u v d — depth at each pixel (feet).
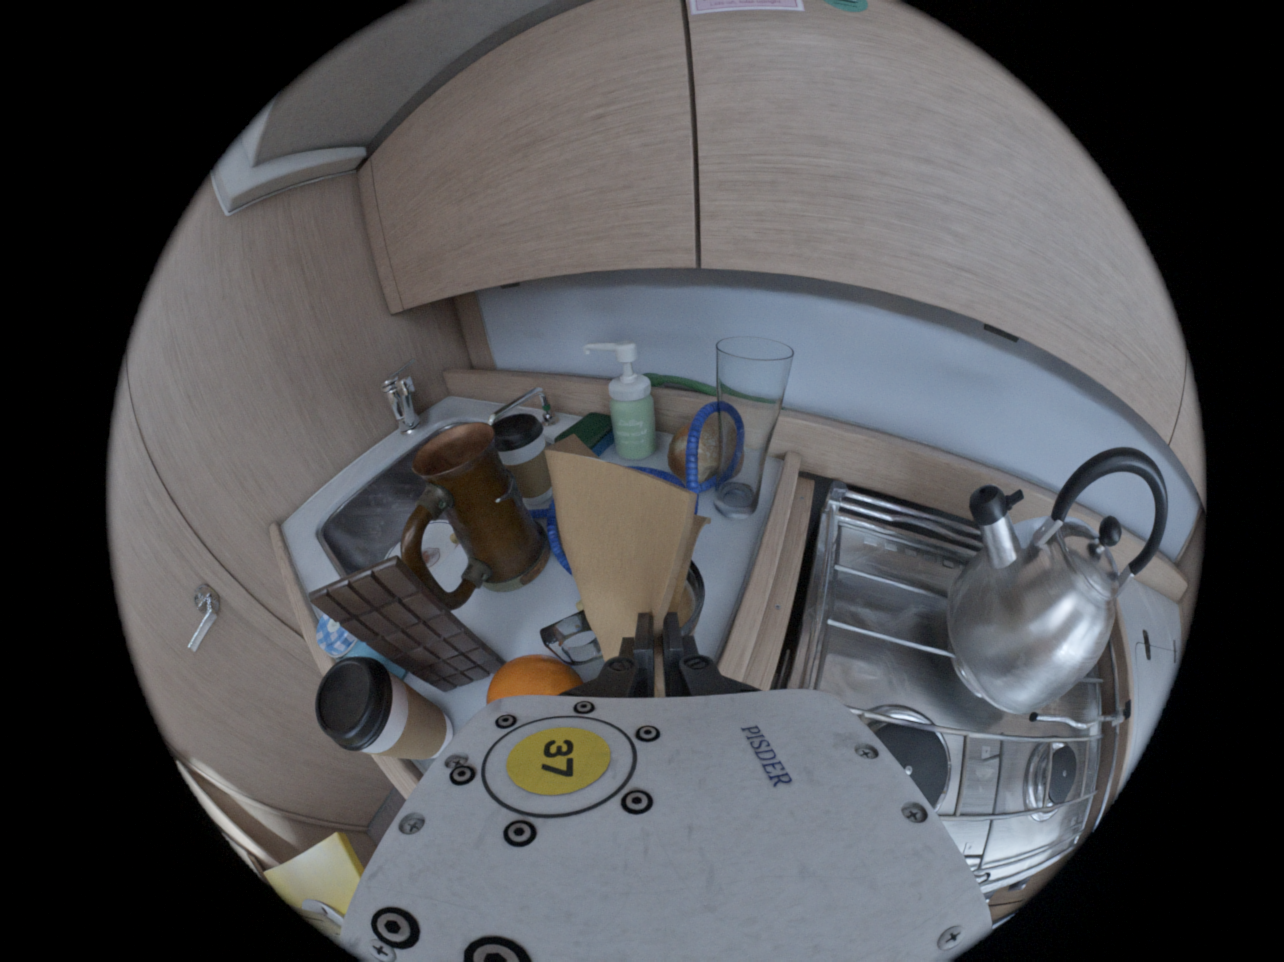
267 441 1.134
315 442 1.457
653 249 0.875
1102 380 0.359
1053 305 0.384
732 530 1.156
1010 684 0.497
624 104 0.559
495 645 0.861
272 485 1.215
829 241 0.652
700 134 0.577
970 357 0.981
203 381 0.613
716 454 1.256
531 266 1.078
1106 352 0.307
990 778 0.459
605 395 1.676
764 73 0.380
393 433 1.991
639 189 0.752
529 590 1.009
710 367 1.661
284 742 1.110
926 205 0.458
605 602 0.554
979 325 0.880
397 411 1.821
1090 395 0.644
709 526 1.177
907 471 1.167
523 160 0.772
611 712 0.222
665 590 0.427
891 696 0.778
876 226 0.565
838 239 0.638
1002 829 0.293
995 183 0.296
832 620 0.899
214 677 0.662
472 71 0.478
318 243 0.991
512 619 0.929
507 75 0.505
